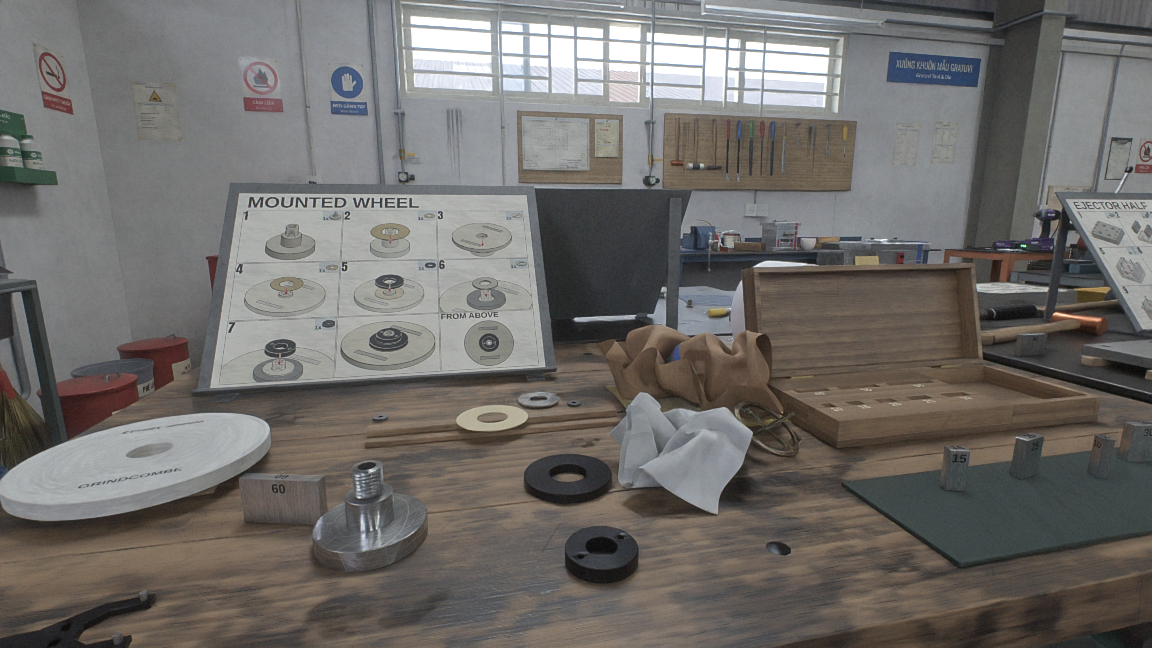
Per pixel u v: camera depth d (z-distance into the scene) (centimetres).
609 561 33.2
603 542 35.9
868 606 30.7
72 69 267.4
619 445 52.7
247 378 67.3
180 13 283.0
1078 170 433.5
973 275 71.7
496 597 31.5
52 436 184.1
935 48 384.8
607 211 98.5
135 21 279.3
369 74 307.9
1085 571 33.7
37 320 176.9
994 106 402.4
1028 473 44.9
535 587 32.4
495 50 325.2
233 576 33.4
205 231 304.3
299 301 72.7
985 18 396.8
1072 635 33.2
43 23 249.5
